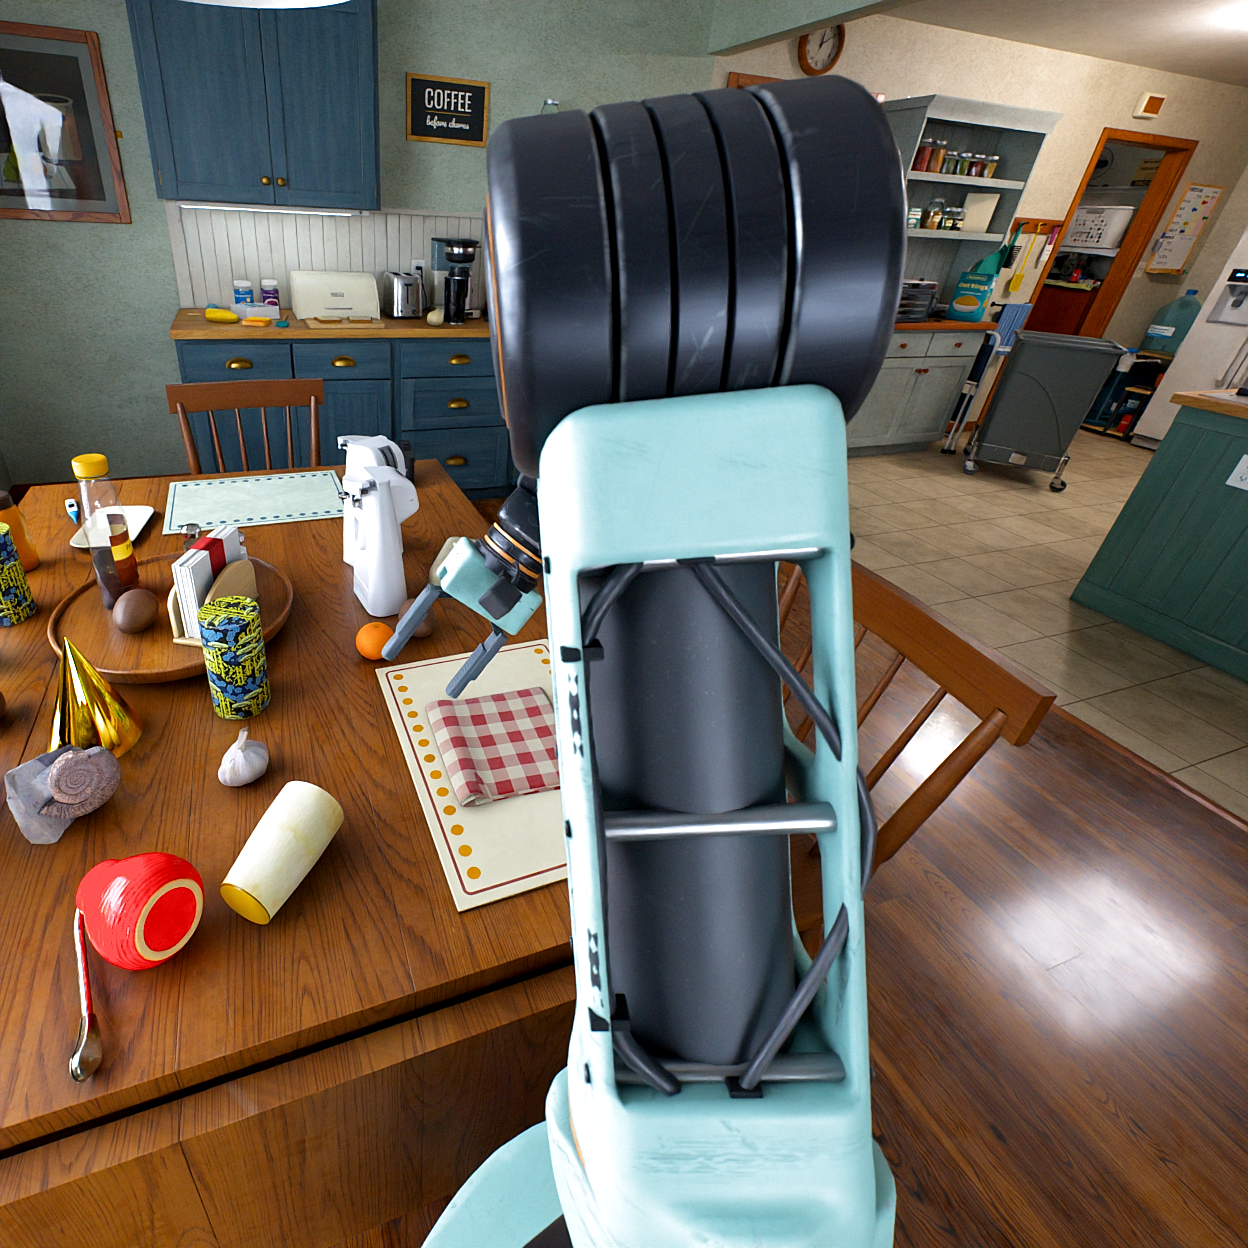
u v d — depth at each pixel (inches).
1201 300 203.33
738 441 6.43
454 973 23.21
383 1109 23.09
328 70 100.09
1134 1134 44.37
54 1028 21.09
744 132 5.96
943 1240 39.21
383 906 25.31
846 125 5.85
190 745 32.24
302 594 45.19
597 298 6.04
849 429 166.17
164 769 30.82
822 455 6.40
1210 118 178.06
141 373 122.34
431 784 30.55
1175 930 57.85
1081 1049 48.90
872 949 54.95
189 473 133.54
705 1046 7.56
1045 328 218.23
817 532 6.46
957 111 138.76
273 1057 21.63
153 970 22.81
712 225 5.85
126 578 38.76
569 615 6.90
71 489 59.13
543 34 117.59
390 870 26.70
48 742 31.07
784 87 6.30
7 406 117.81
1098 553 106.90
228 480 62.34
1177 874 63.07
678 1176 7.26
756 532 6.51
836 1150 7.09
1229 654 93.27
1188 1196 41.60
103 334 117.37
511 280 6.09
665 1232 7.21
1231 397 92.93
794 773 8.18
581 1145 8.31
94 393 121.36
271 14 94.58
